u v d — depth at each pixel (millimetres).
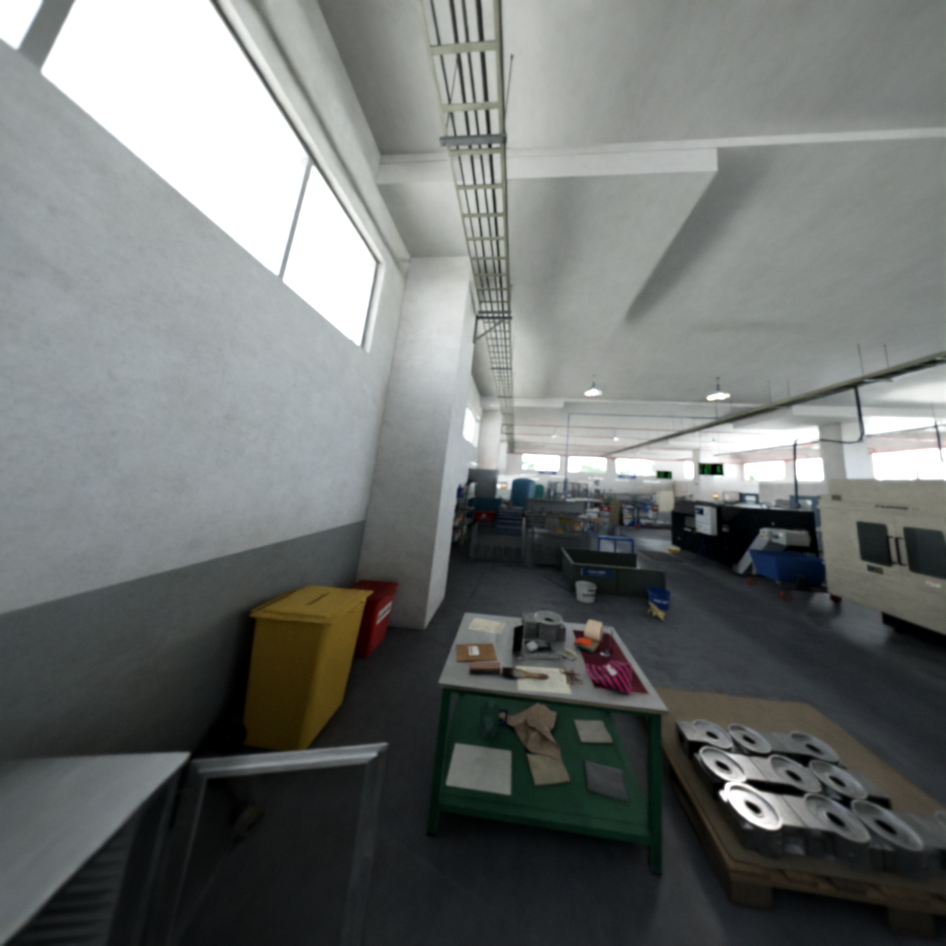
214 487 1494
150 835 728
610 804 1253
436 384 3276
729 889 1066
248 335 1610
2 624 896
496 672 1377
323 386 2248
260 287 1657
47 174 910
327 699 1678
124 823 633
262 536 1807
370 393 2951
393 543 2988
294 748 1518
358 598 1903
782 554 4750
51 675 1002
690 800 1310
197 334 1360
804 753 1455
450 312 3431
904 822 1166
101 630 1117
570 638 1720
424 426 3195
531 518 7778
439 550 3146
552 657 1513
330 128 2099
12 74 837
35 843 585
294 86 1772
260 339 1684
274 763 817
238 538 1649
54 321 947
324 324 2203
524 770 1380
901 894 1025
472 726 1609
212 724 1586
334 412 2406
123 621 1180
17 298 875
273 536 1891
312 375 2121
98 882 701
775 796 1239
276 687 1566
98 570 1096
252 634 1793
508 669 1390
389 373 3332
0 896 512
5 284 853
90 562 1073
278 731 1535
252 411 1671
